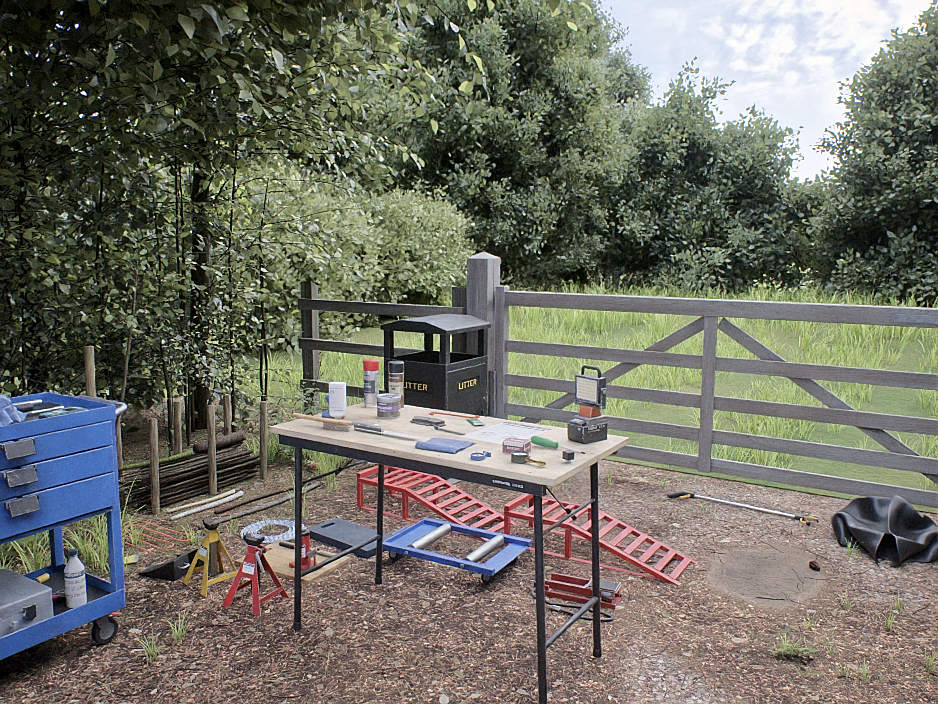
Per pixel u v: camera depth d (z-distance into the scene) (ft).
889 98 54.072
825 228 60.555
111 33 11.971
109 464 9.259
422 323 15.973
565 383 17.090
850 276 58.135
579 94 59.251
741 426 20.277
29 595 8.825
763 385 26.215
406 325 16.207
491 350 17.980
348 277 40.044
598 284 77.668
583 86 59.573
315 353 21.177
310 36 16.492
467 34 56.057
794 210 64.399
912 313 13.225
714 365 15.181
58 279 14.701
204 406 20.677
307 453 18.036
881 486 13.867
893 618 10.048
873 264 58.218
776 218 65.354
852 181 57.210
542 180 59.699
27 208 15.844
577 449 8.578
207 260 20.285
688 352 34.857
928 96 55.695
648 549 12.069
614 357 16.388
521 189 61.151
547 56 60.622
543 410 17.470
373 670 9.029
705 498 15.043
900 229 55.564
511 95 64.606
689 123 66.034
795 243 63.377
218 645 9.574
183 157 18.503
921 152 54.411
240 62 15.639
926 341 38.750
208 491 15.413
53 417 8.642
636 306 15.905
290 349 32.183
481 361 16.985
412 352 19.057
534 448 8.615
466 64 59.165
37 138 15.502
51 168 15.647
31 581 9.190
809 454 14.472
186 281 13.584
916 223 56.611
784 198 65.051
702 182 69.001
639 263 72.040
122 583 9.580
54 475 8.702
